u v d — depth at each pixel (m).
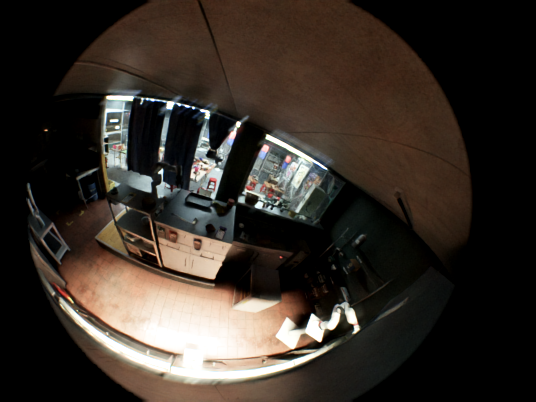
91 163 1.440
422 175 0.164
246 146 1.780
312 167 4.209
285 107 0.492
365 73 0.091
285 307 1.869
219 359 0.845
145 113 1.267
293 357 0.920
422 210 0.303
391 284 0.918
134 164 1.677
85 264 0.806
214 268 1.415
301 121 0.582
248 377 0.129
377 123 0.194
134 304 0.965
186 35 0.118
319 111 0.359
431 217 0.232
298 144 1.519
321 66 0.143
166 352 0.667
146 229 1.174
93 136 1.207
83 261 0.804
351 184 2.150
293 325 1.554
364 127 0.260
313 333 1.020
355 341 0.184
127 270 1.274
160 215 1.023
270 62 0.202
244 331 1.317
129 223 1.097
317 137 0.716
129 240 1.193
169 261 1.343
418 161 0.148
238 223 2.229
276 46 0.136
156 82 0.537
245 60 0.221
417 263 0.644
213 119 1.469
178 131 1.534
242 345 1.113
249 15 0.064
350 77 0.126
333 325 0.873
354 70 0.102
